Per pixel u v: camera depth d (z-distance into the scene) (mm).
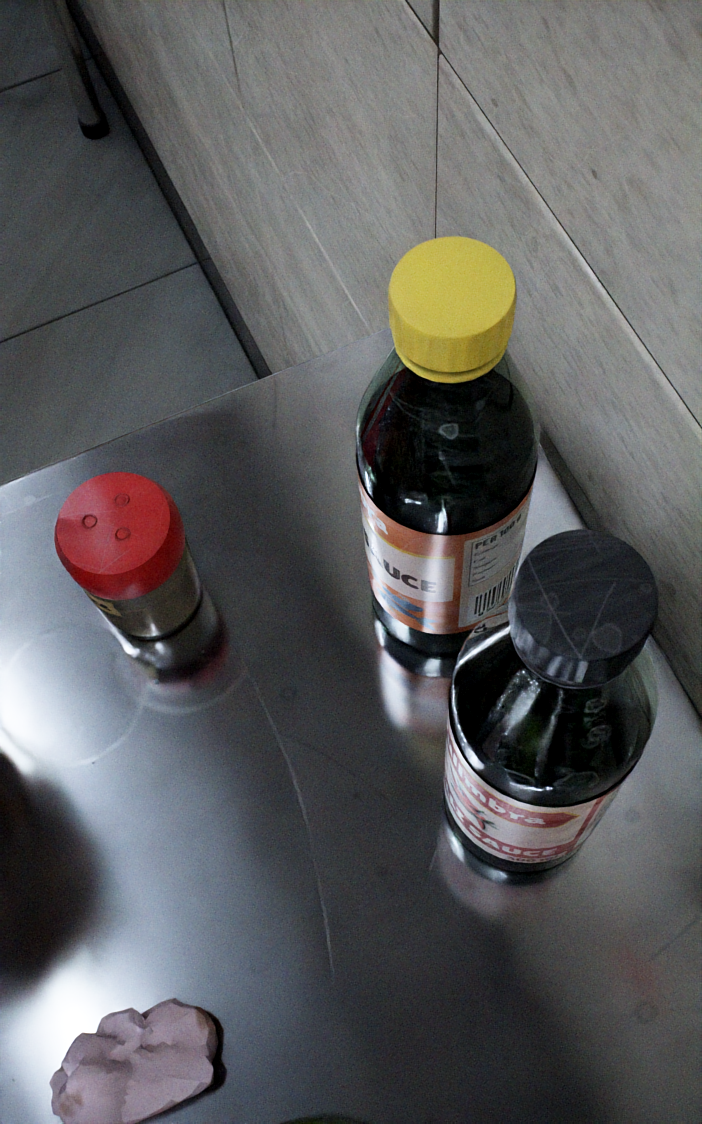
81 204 1553
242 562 500
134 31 1198
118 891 448
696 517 420
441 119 492
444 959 431
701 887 436
